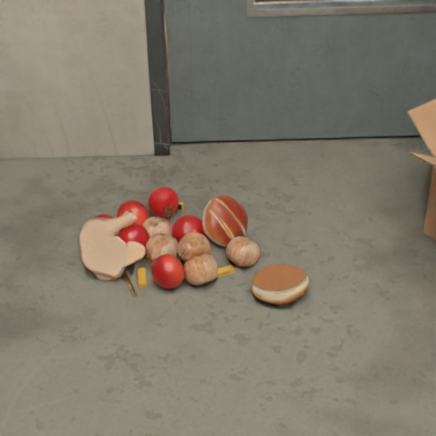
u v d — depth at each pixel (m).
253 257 1.644
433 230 1.734
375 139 2.129
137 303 1.585
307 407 1.348
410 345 1.469
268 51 1.989
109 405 1.361
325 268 1.666
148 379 1.411
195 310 1.563
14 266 1.694
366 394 1.370
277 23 1.950
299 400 1.362
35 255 1.726
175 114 2.079
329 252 1.713
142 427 1.320
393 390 1.377
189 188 1.942
